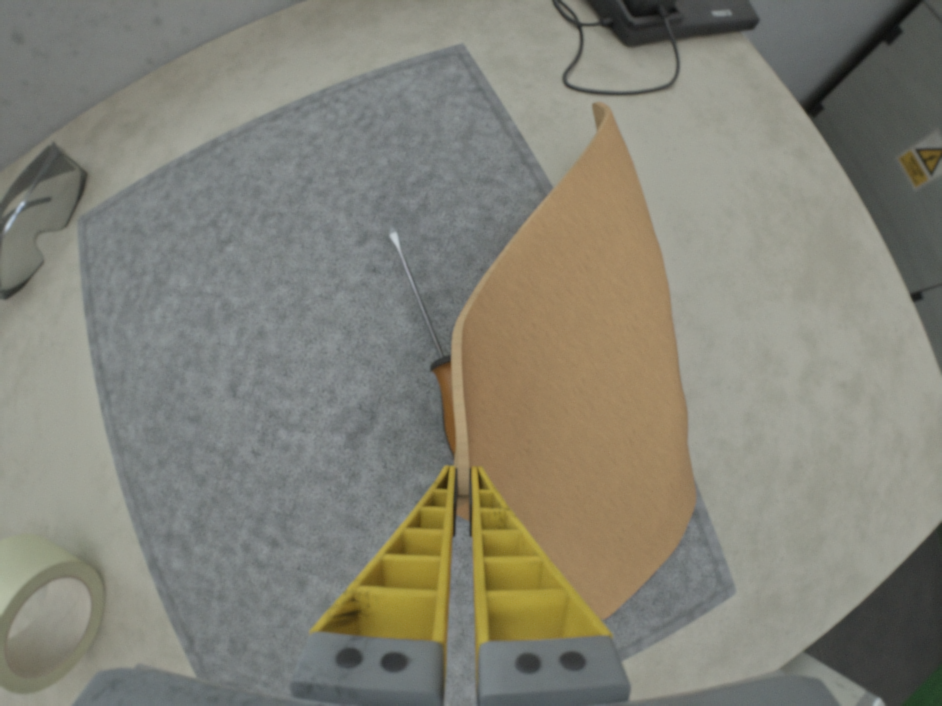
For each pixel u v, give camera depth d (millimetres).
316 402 272
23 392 268
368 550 255
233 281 285
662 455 233
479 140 310
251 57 330
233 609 244
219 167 302
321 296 284
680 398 234
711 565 257
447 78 321
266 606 245
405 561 95
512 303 199
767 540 265
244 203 296
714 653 249
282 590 248
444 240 294
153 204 296
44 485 255
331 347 278
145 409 266
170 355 274
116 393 267
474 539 107
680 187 313
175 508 255
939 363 894
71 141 313
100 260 286
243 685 233
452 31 337
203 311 280
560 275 207
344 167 303
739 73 342
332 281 286
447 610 86
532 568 96
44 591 238
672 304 294
